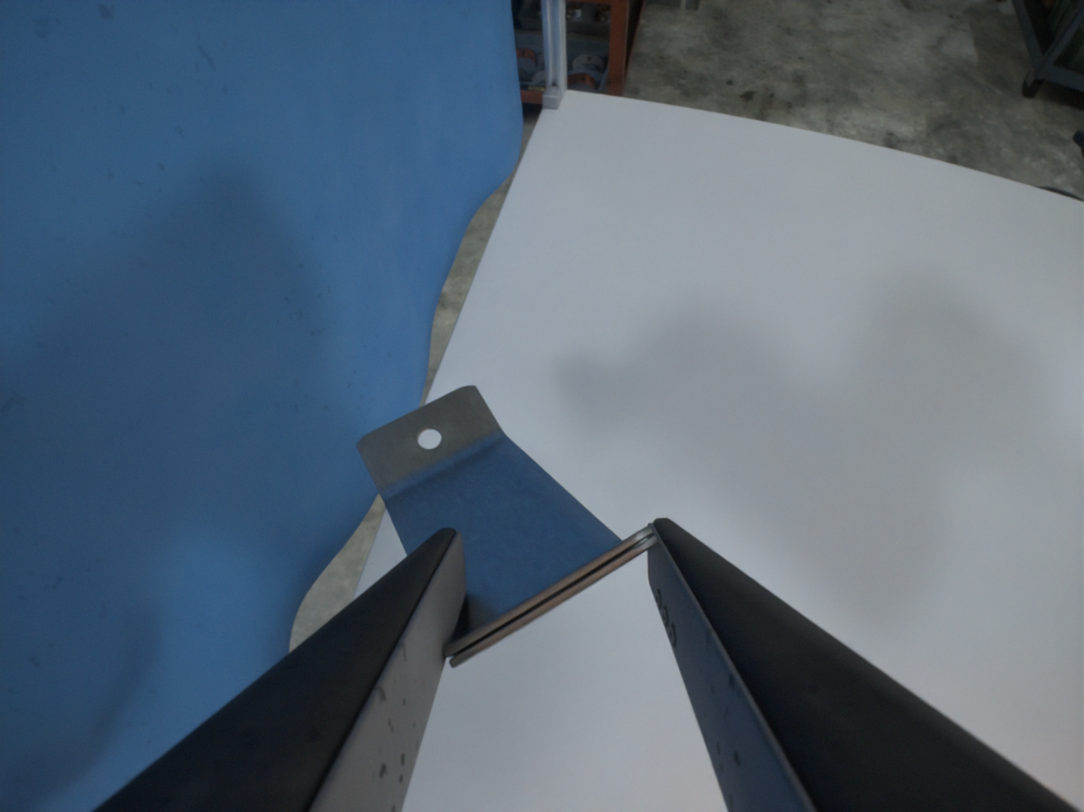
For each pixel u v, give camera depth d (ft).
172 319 0.733
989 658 1.262
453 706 1.316
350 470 1.349
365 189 1.146
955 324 1.632
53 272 0.555
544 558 0.398
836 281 1.715
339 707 0.184
